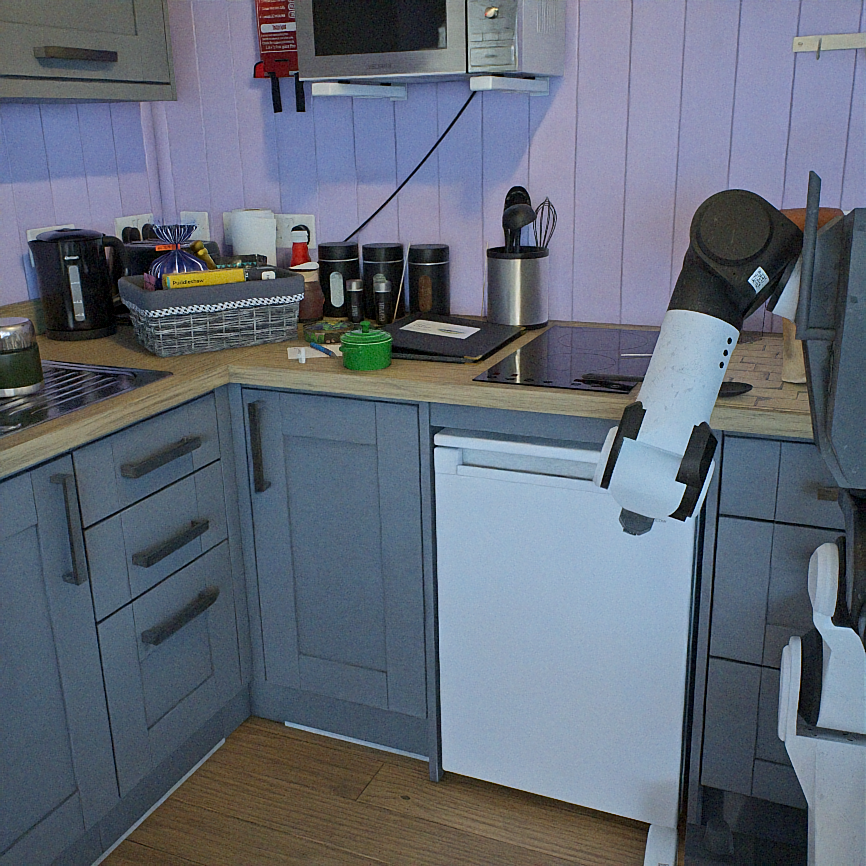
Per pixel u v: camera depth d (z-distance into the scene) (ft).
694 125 6.795
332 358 6.565
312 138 7.988
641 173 7.029
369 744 7.316
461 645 6.461
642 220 7.121
